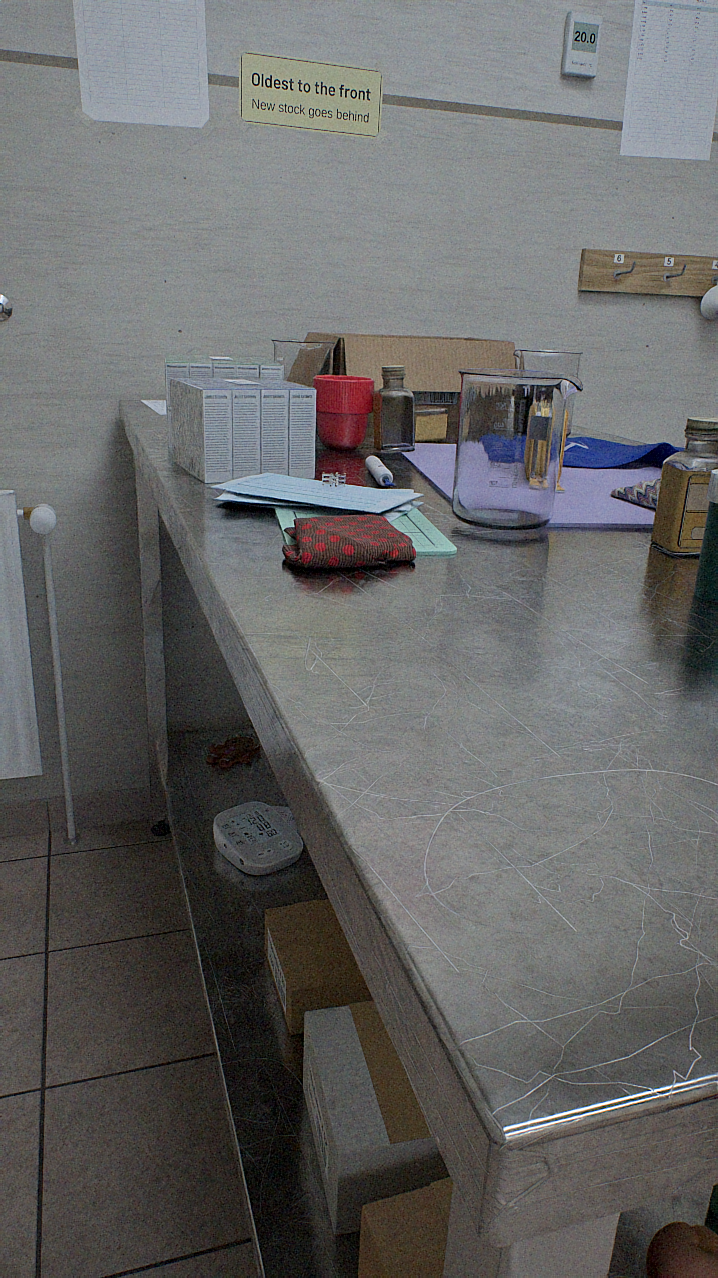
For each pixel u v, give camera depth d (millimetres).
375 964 286
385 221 1673
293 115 1564
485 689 444
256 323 1668
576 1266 263
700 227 1864
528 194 1734
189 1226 1103
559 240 1785
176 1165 1179
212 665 1883
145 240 1564
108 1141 1209
